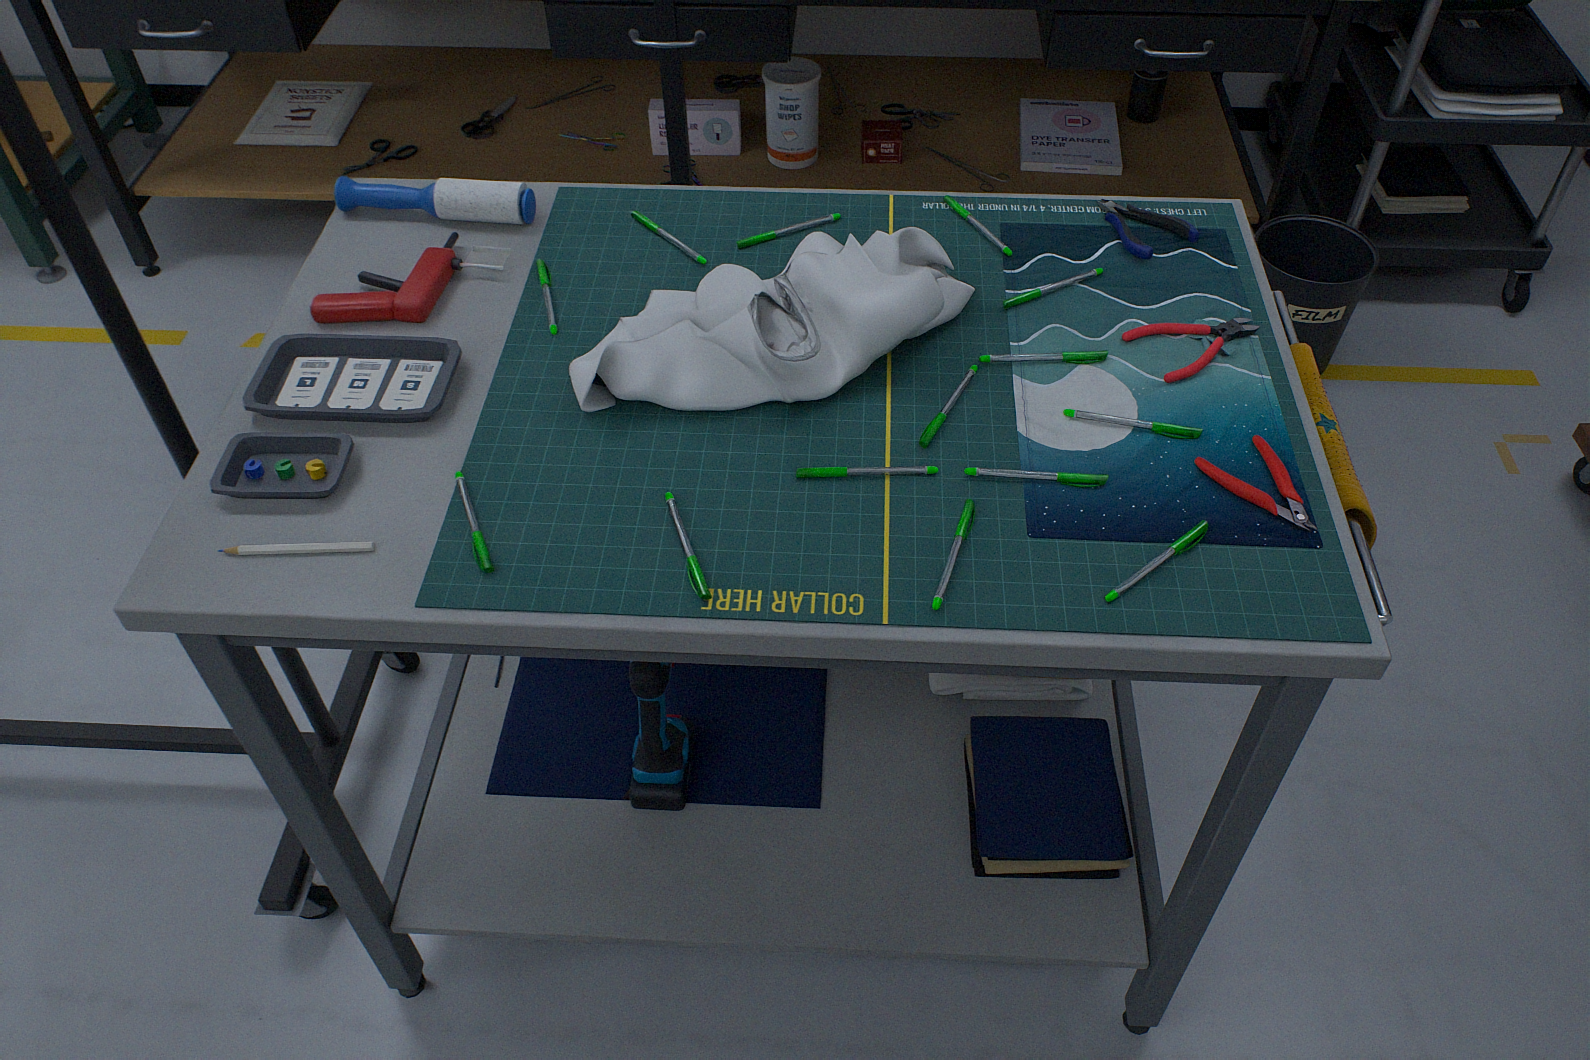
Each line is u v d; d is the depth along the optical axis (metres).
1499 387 2.594
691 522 1.156
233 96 3.044
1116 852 1.583
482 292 1.402
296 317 1.373
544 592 1.100
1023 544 1.136
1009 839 1.594
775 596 1.095
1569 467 2.432
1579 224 2.997
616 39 2.409
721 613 1.083
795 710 1.807
